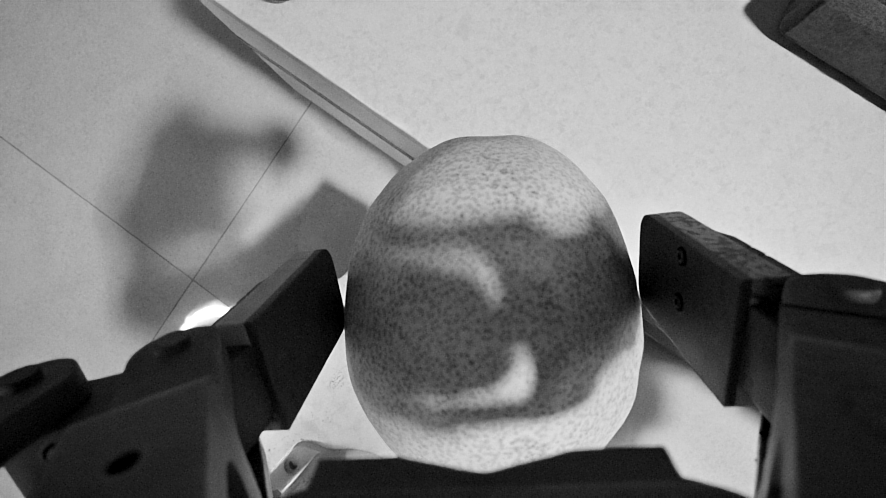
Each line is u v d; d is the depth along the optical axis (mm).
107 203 962
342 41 386
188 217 947
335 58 386
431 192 88
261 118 932
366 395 91
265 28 392
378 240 93
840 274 51
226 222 940
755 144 357
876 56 312
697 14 361
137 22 954
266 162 931
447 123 378
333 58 387
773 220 357
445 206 85
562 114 370
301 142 925
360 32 384
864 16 295
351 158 916
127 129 957
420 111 380
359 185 915
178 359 57
